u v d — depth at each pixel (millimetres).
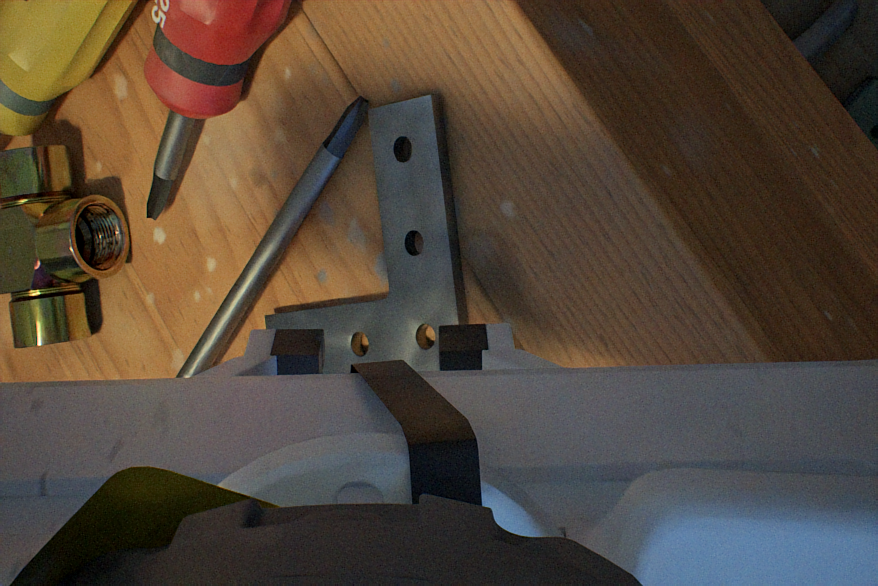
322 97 350
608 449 210
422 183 329
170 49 346
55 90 386
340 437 181
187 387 233
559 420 219
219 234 375
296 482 176
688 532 170
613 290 307
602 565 128
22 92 387
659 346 301
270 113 361
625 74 334
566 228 313
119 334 400
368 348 342
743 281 304
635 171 303
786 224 341
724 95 369
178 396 230
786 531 171
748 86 393
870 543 171
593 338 311
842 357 313
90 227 398
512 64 318
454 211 329
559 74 311
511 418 220
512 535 138
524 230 319
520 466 205
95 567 129
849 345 320
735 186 335
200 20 333
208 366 368
